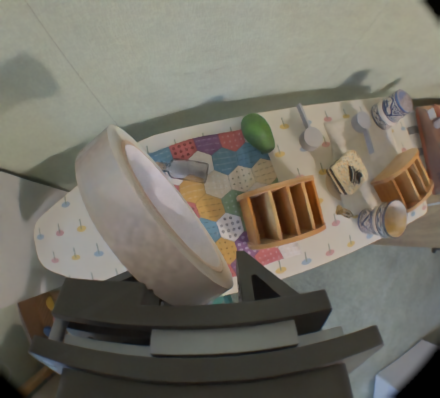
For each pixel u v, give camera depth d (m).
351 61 0.473
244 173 0.512
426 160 0.544
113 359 0.051
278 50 0.411
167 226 0.088
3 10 0.155
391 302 1.295
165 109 0.557
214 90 0.524
